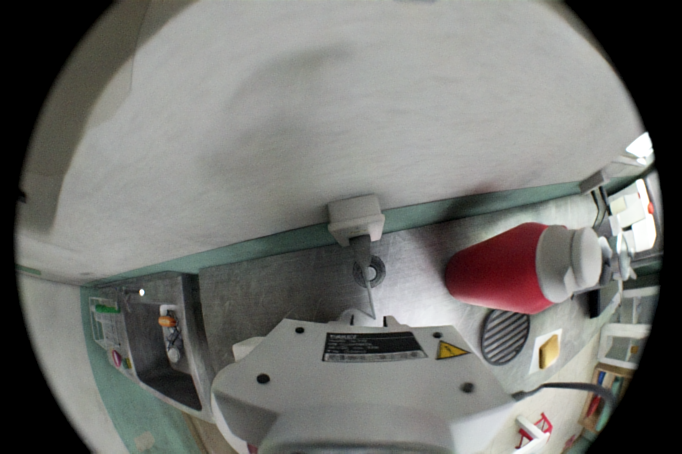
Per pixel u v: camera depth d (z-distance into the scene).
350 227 0.246
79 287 0.552
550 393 0.706
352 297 0.457
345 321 0.160
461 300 0.371
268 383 0.068
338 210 0.252
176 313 0.835
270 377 0.073
